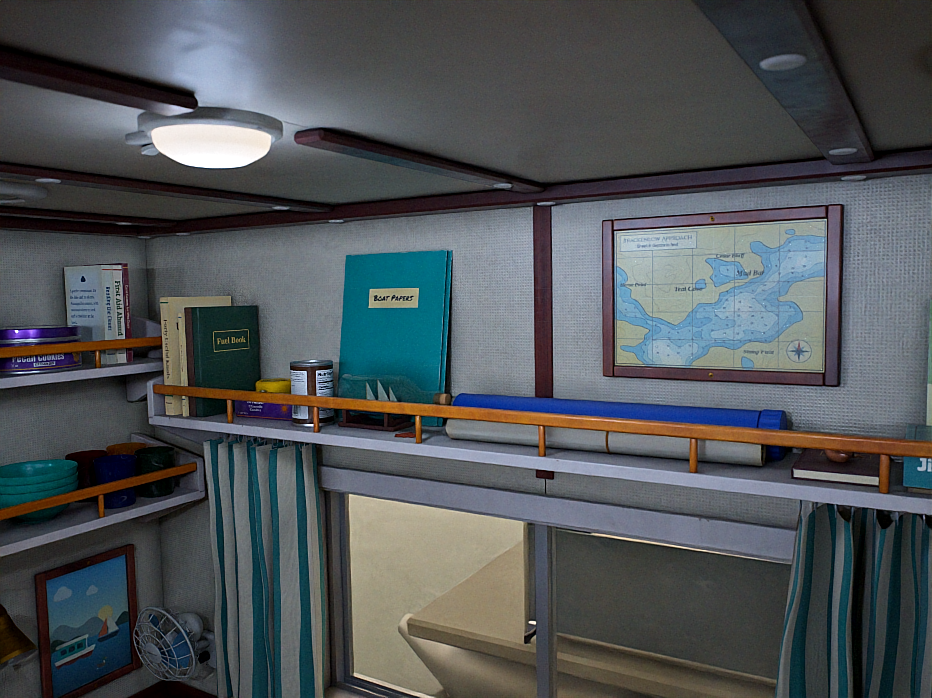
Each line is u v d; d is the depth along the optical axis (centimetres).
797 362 103.9
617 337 117.0
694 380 110.7
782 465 97.8
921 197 95.4
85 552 164.3
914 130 80.1
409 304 135.3
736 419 102.0
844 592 91.5
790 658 97.6
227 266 161.3
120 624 171.0
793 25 43.5
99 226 158.7
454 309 132.6
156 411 149.4
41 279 154.7
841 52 52.7
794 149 90.0
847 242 100.1
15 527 137.8
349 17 44.3
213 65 53.0
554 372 123.5
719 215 106.9
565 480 124.0
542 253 122.6
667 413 107.0
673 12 44.5
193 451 171.6
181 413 150.4
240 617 149.2
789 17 42.2
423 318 133.5
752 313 106.4
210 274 164.3
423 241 134.9
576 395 121.8
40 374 133.2
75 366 142.1
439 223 132.9
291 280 152.1
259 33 46.7
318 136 73.2
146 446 169.7
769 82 55.6
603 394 119.4
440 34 47.5
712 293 109.0
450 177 98.9
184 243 167.9
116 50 49.4
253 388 156.1
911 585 95.2
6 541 129.9
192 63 52.5
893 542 91.4
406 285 135.9
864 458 94.8
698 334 110.5
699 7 40.7
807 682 99.4
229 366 150.6
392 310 137.2
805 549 94.9
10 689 151.4
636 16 45.0
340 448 148.7
